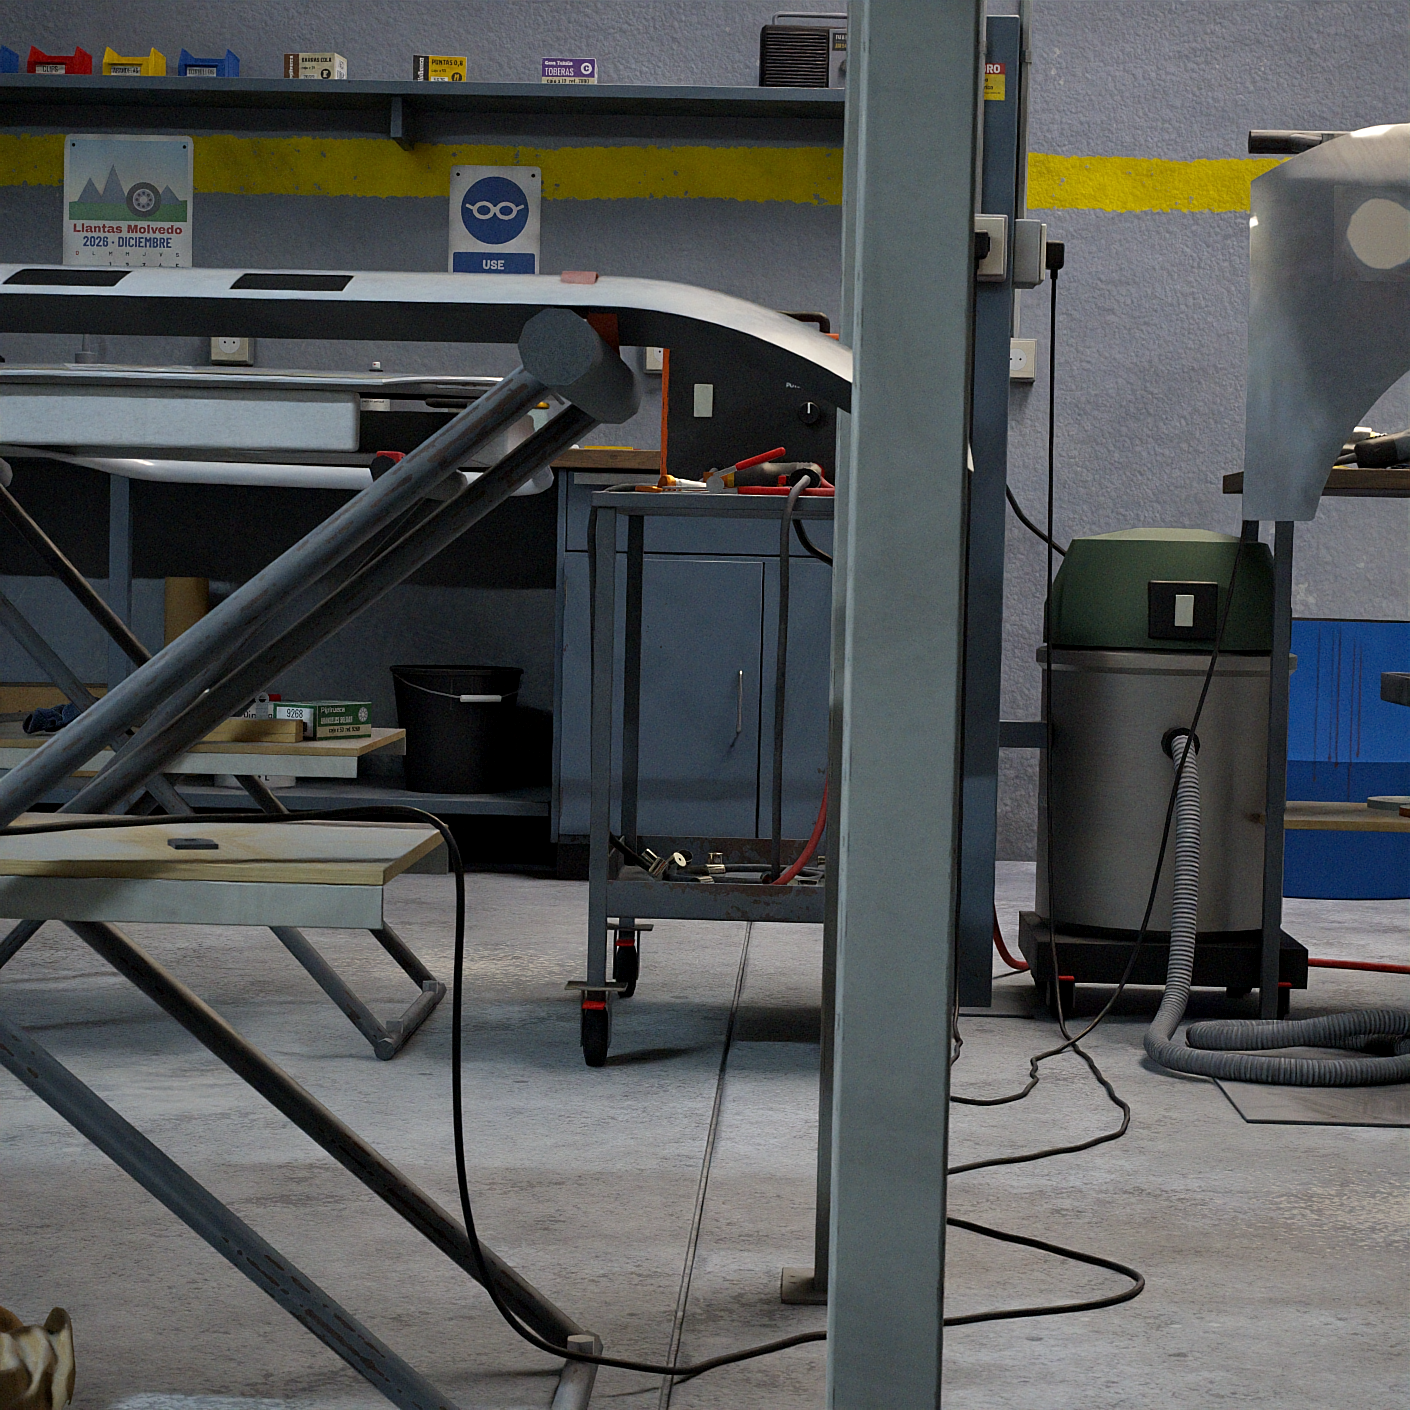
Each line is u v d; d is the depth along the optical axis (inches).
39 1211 117.31
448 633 269.25
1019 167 176.21
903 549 59.73
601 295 80.68
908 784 59.95
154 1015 167.44
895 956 60.13
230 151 267.92
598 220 266.96
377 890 80.56
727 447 165.24
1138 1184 127.58
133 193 268.32
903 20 59.23
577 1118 139.59
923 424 59.60
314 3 267.01
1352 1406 94.14
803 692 239.96
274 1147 131.06
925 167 59.35
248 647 270.00
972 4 59.16
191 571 269.87
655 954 198.64
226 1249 80.16
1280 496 145.53
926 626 59.78
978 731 175.84
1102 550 175.14
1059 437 266.31
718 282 266.82
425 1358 97.16
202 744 155.68
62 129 268.41
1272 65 264.04
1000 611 175.47
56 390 152.43
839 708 105.60
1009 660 267.43
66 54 268.07
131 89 258.12
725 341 92.40
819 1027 168.90
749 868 175.78
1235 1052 162.11
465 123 267.00
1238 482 178.17
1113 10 264.34
